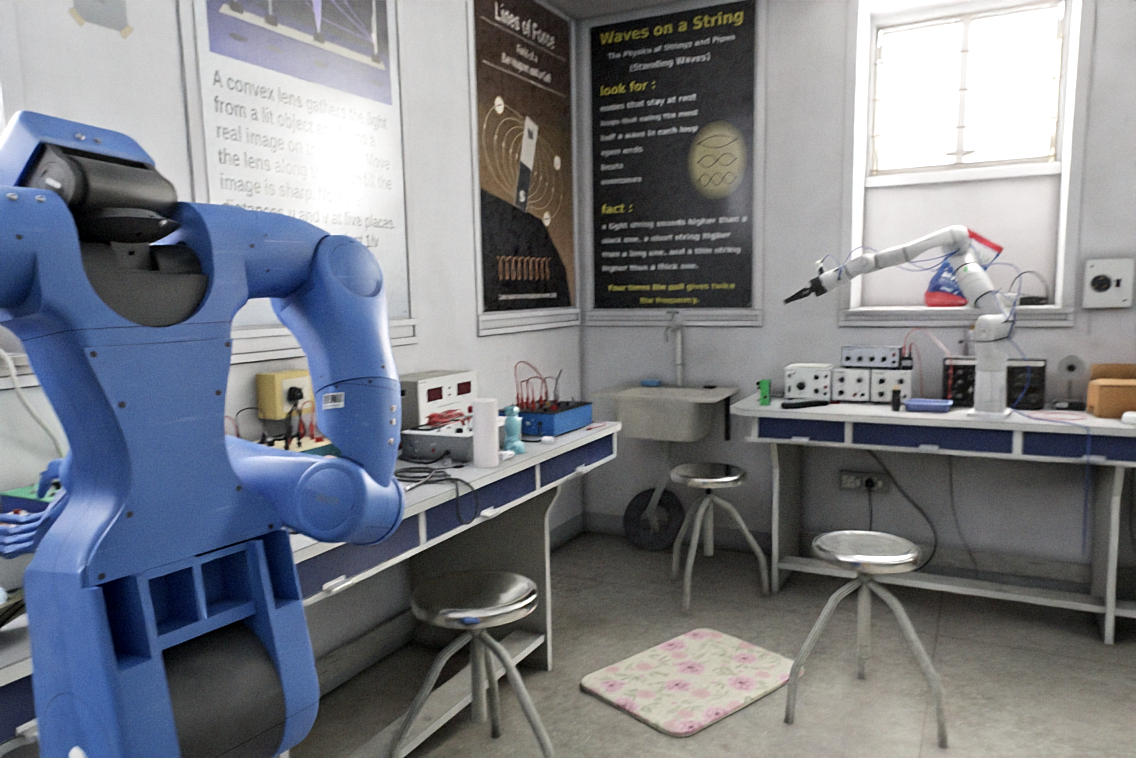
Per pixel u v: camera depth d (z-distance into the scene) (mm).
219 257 827
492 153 3249
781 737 2241
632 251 3857
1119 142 2999
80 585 706
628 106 3786
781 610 3099
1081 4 2998
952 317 3292
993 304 2913
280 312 964
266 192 2246
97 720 714
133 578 730
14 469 1700
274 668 823
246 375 2212
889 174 3660
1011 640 2823
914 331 3363
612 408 4000
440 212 2962
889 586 3326
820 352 3535
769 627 2948
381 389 898
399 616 2777
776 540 3247
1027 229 3407
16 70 1674
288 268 903
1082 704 2403
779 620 3008
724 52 3568
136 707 710
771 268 3587
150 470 756
